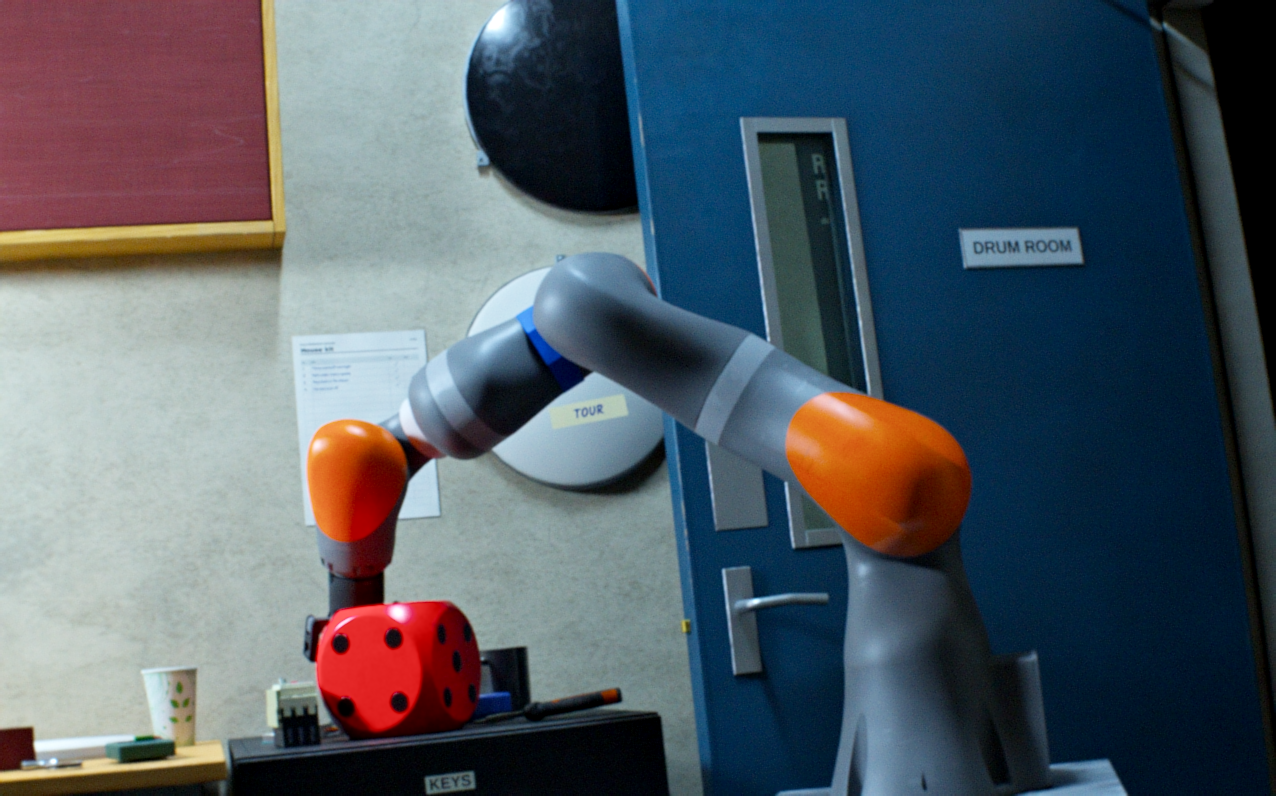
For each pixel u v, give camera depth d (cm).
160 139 228.3
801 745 230.7
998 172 257.8
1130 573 251.3
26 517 222.4
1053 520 249.0
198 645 226.0
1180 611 252.8
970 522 244.8
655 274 238.5
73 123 225.1
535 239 251.5
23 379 225.7
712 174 243.2
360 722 181.7
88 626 222.2
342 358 239.4
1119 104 267.4
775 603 226.7
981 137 258.1
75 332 229.0
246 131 232.1
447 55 253.0
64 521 223.8
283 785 166.9
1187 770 248.0
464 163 250.5
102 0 229.5
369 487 191.7
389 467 193.4
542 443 243.6
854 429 168.3
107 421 228.1
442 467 240.8
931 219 252.6
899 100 255.0
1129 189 264.7
